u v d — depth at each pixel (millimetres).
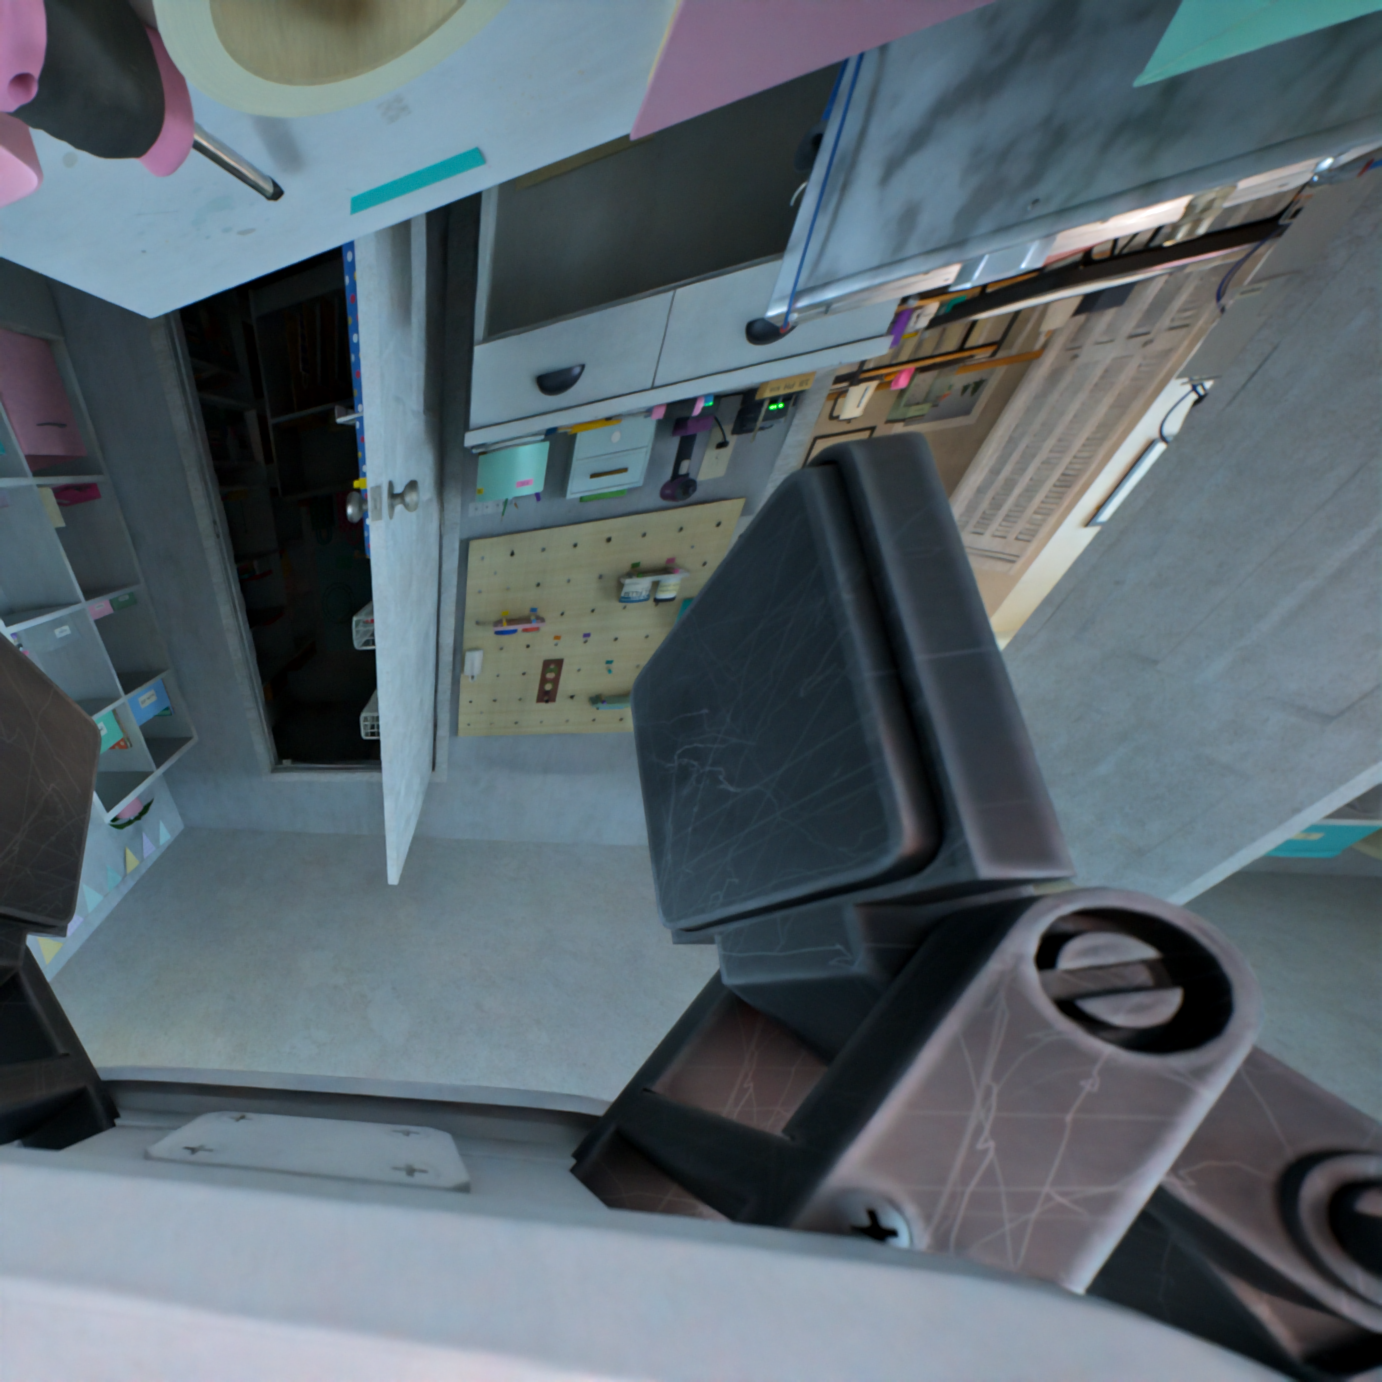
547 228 1146
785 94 961
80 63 126
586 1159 50
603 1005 1625
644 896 1979
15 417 1433
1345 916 1462
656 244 1119
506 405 1107
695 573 1489
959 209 526
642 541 1473
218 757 2588
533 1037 1575
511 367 1065
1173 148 450
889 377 3309
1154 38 432
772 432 1275
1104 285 2021
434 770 2265
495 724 1995
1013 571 3239
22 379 1443
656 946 1777
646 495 1426
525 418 1124
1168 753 1092
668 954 1741
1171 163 454
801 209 582
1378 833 1436
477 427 1146
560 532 1514
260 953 2075
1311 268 991
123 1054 1780
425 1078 1525
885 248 564
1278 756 935
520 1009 1663
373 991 1822
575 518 1506
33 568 1683
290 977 1942
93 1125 61
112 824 2301
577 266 1171
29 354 1457
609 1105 55
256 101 150
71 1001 2032
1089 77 455
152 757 2338
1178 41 337
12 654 62
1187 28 333
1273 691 956
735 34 179
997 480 3440
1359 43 392
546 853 2291
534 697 1877
